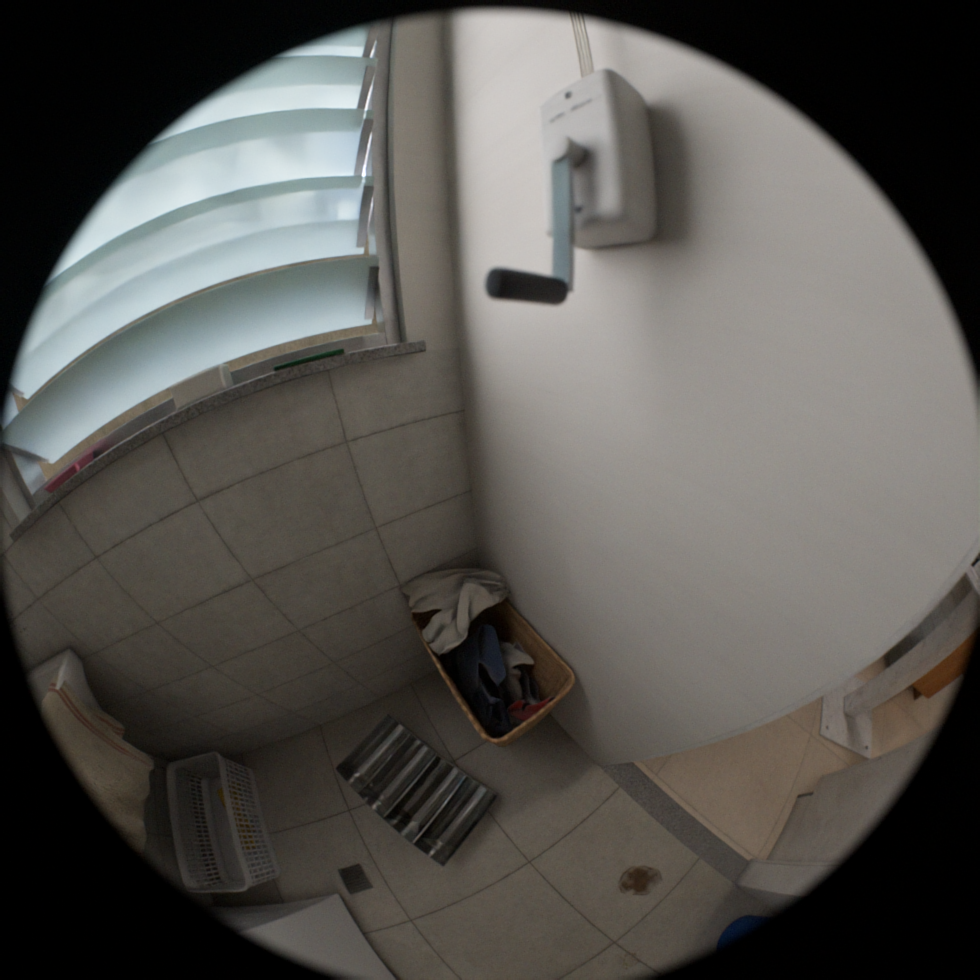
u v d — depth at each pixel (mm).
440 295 387
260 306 259
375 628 672
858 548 86
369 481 481
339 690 705
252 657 457
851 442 81
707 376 162
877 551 71
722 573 204
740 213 72
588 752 661
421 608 629
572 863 355
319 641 571
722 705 220
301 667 568
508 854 402
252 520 366
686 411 191
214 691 403
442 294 388
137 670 231
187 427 237
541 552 482
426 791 574
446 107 147
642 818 438
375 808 471
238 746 512
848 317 52
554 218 129
